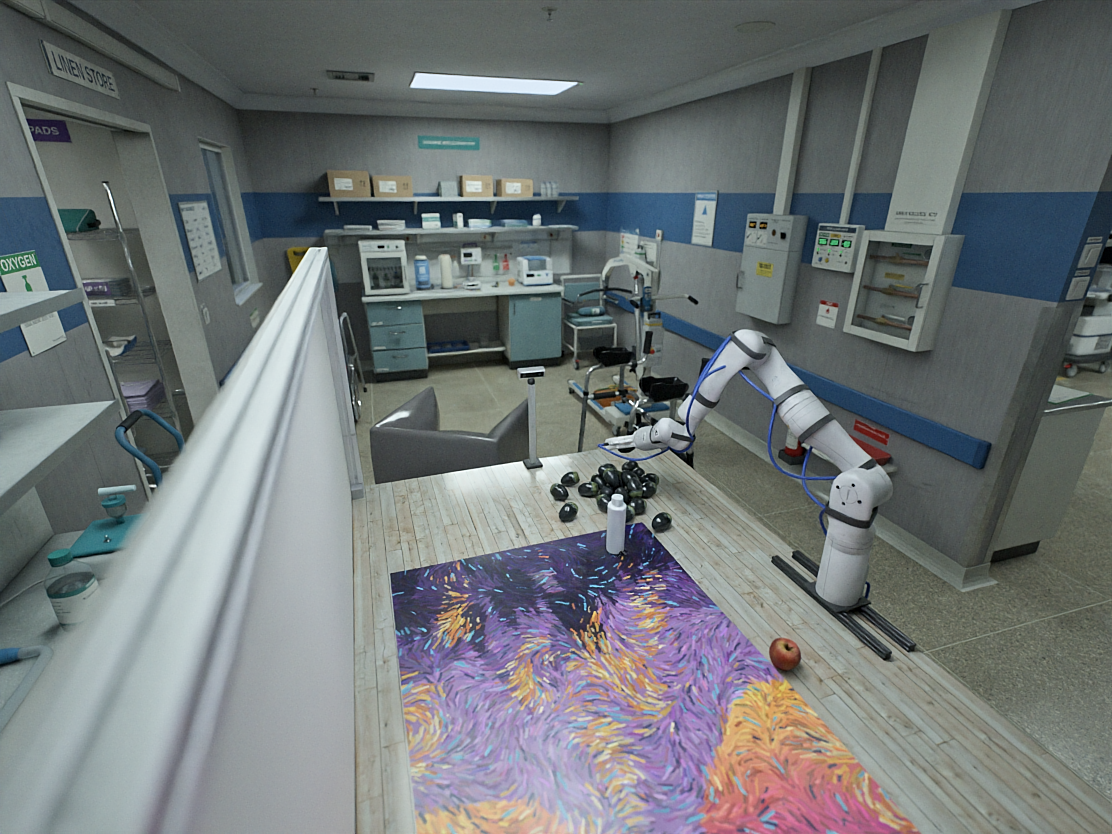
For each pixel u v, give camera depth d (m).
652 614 1.307
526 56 3.487
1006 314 2.455
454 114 5.511
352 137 5.337
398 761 0.978
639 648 1.211
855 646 1.220
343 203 5.513
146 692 0.183
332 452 1.326
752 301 3.892
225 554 0.251
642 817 0.890
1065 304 2.289
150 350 3.641
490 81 4.242
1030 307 2.365
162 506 0.292
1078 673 2.306
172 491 0.303
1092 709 2.152
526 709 1.071
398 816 0.894
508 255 6.174
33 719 0.176
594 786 0.935
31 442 1.296
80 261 3.367
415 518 1.693
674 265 5.061
